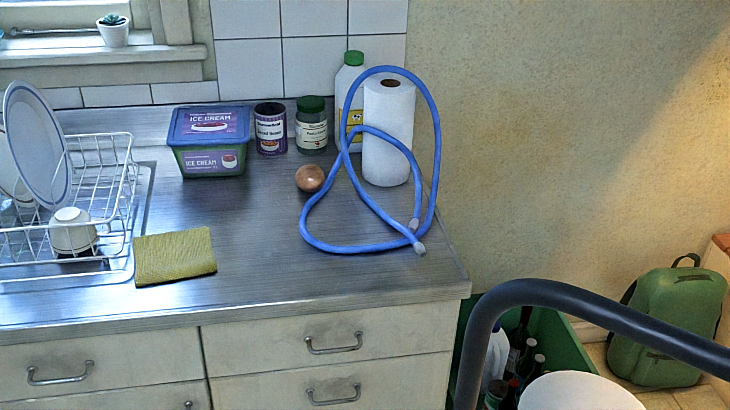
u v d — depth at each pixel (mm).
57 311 1129
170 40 1468
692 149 1935
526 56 1664
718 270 2116
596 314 647
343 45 1554
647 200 2020
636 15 1653
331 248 1272
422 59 1619
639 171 1947
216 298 1168
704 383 2204
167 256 1248
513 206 1939
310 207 1390
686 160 1955
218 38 1492
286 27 1505
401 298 1204
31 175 1262
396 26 1550
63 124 1537
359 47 1564
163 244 1276
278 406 1348
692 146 1928
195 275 1208
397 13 1532
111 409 1267
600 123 1823
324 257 1269
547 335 2095
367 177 1485
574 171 1904
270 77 1568
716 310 2021
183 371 1243
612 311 641
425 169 1809
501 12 1585
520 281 697
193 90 1552
